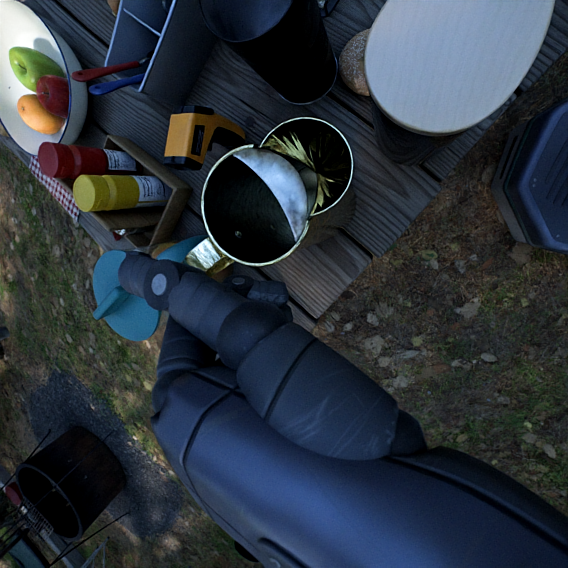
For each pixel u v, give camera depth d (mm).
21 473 2219
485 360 1093
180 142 315
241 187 293
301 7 218
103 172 442
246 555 1763
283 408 60
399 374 1243
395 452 55
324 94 388
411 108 174
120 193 393
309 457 54
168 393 71
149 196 451
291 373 63
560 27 292
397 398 1276
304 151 227
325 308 480
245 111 436
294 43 248
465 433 1202
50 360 2305
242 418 62
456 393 1175
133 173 504
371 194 409
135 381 1898
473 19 151
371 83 178
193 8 349
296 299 493
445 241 1040
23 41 513
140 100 493
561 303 947
